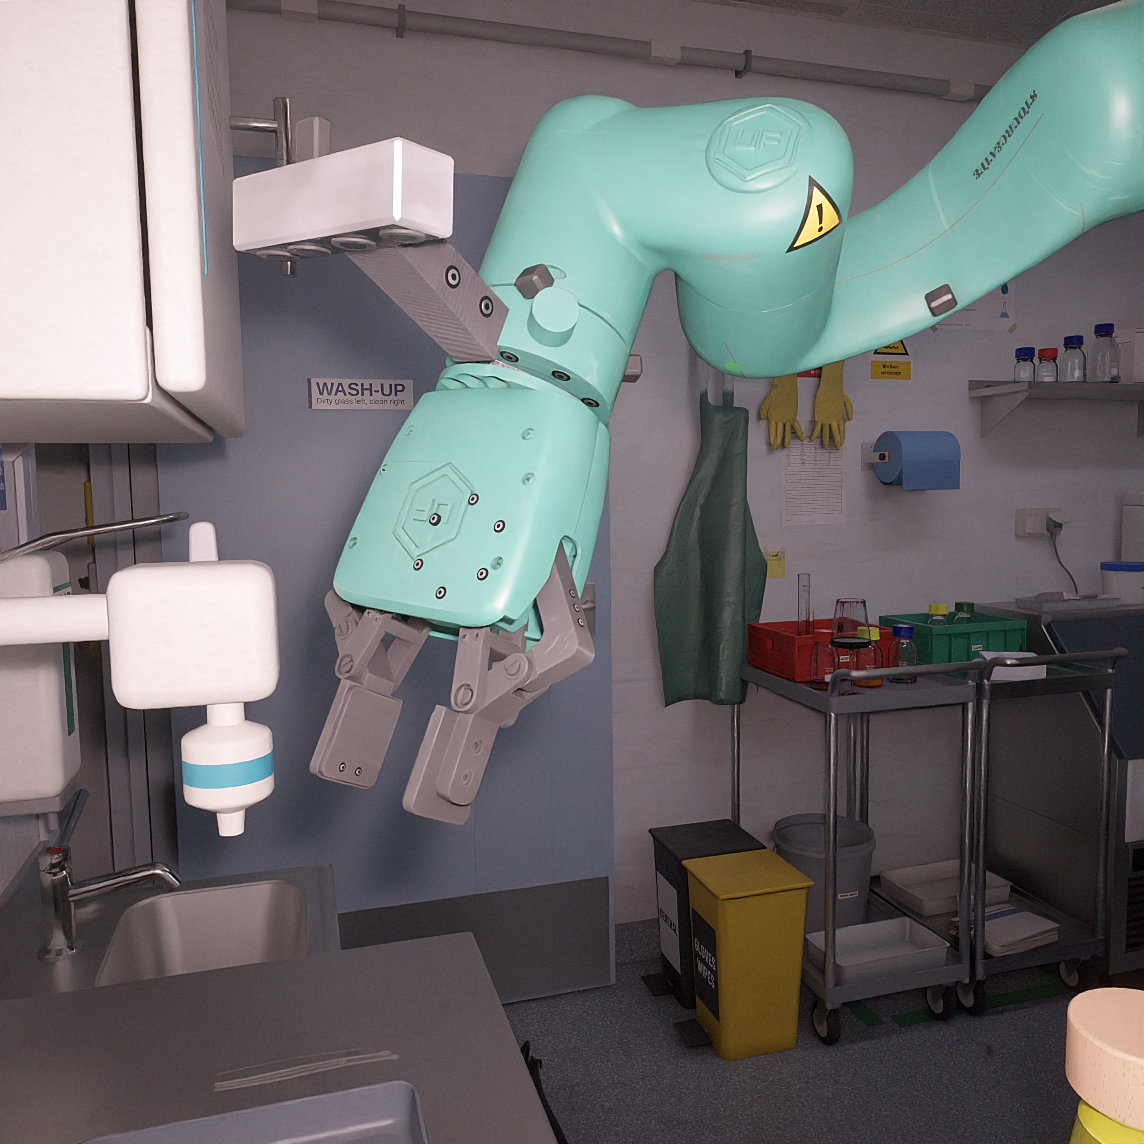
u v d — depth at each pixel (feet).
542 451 1.173
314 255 1.112
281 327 6.993
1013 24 8.673
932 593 9.342
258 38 7.186
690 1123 6.448
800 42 8.462
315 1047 2.348
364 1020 2.465
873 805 9.346
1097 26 1.224
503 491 1.174
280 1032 2.416
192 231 1.336
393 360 7.244
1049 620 8.513
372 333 7.183
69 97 1.271
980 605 9.248
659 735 8.619
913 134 8.865
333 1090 2.177
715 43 8.234
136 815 7.103
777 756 8.990
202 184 1.416
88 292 1.296
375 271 1.144
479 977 2.674
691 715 8.695
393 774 7.506
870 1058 7.150
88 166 1.284
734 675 8.261
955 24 8.654
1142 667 8.325
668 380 8.363
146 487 6.977
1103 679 7.586
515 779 7.801
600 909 8.111
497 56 7.709
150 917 3.620
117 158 1.293
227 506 6.987
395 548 1.241
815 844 8.701
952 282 1.474
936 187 1.492
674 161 1.235
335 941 3.244
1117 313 9.712
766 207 1.183
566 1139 5.945
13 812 2.761
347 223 0.992
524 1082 2.196
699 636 8.544
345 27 7.358
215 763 1.515
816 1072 6.989
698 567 8.473
